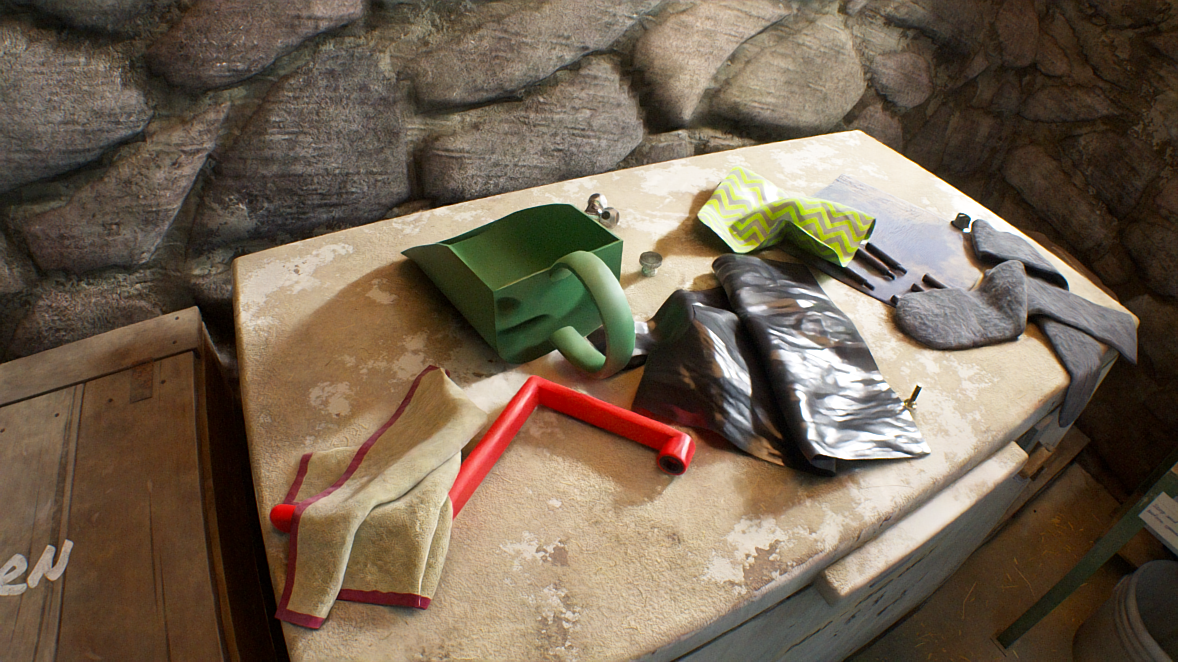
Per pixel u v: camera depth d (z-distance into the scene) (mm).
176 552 511
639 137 1011
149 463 585
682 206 827
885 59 1178
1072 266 1241
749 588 425
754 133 1141
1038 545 1371
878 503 481
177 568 499
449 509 427
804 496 486
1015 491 880
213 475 620
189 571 499
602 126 957
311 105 741
